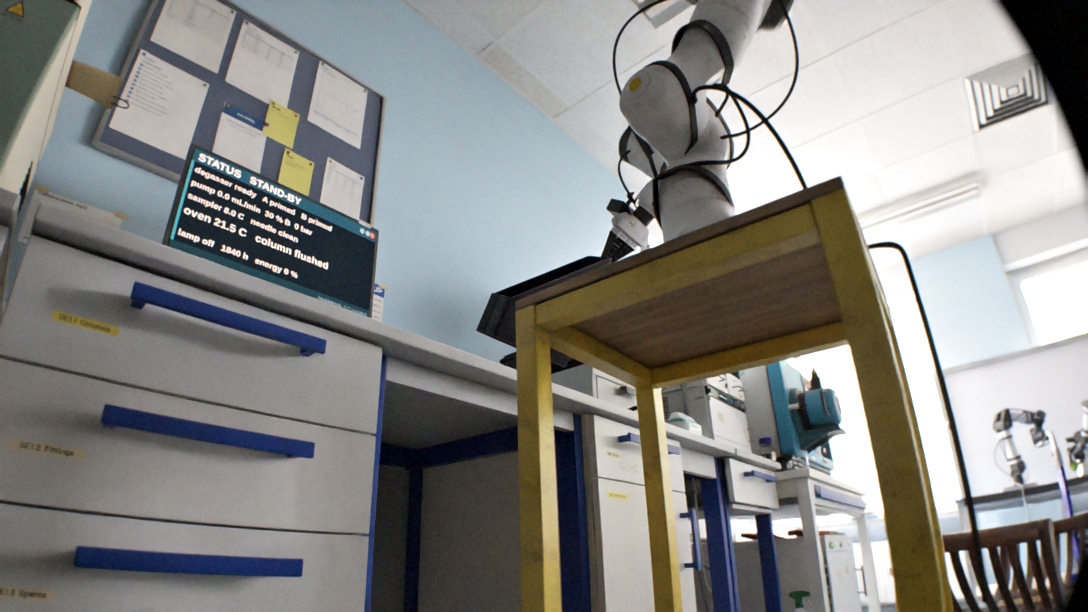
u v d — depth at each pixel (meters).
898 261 4.387
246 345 0.729
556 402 1.216
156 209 1.375
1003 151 3.030
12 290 0.542
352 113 1.948
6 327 0.531
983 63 2.426
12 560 0.485
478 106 2.565
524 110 2.867
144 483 0.598
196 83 1.523
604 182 3.340
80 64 0.911
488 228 2.378
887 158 3.219
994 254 3.866
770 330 0.831
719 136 0.860
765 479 2.036
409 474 1.687
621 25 2.464
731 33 0.815
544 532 0.646
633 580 1.239
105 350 0.601
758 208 0.561
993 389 3.599
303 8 1.917
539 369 0.719
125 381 0.609
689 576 1.431
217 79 1.579
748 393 2.383
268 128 1.672
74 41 0.798
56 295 0.574
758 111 0.674
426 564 1.583
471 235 2.282
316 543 0.729
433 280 2.052
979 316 3.873
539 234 2.660
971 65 2.458
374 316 1.808
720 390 2.063
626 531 1.267
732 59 0.825
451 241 2.182
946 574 0.616
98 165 1.287
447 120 2.364
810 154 3.237
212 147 1.520
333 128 1.866
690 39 0.836
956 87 2.619
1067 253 3.571
